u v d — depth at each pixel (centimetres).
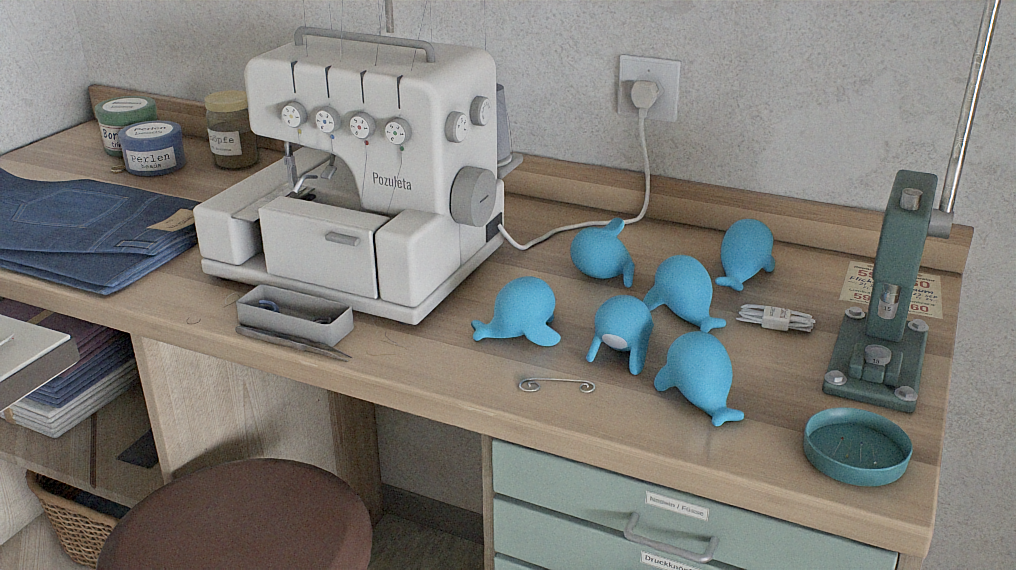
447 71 106.9
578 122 137.7
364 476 181.5
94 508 166.6
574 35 132.1
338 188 121.4
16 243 127.1
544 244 129.7
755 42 122.2
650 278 121.2
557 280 120.9
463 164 112.0
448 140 106.9
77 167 155.0
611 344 102.5
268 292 114.3
